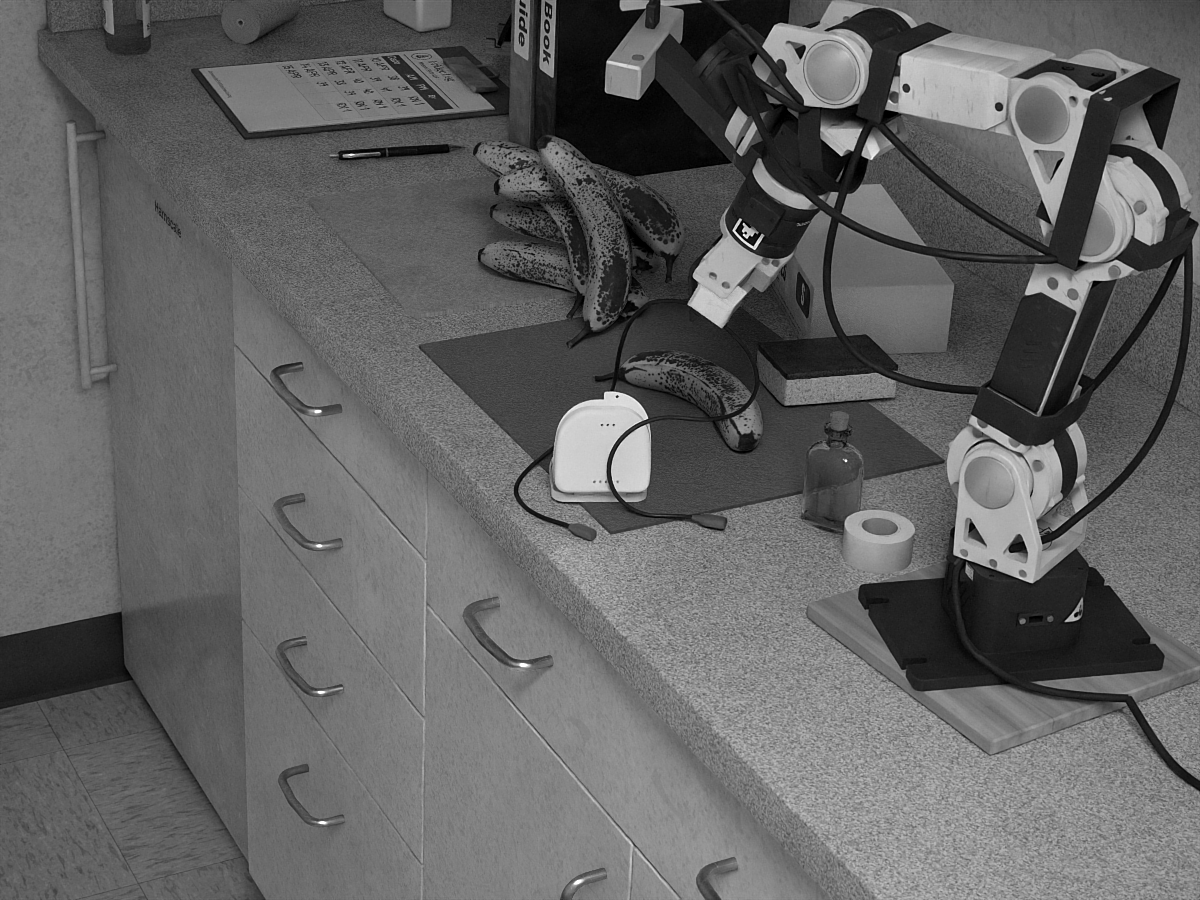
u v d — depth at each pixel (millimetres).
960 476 1650
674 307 2218
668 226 2119
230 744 2862
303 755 2516
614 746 1827
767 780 1569
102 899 2888
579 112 2452
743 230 1703
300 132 2580
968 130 2358
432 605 2112
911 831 1526
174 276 2730
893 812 1544
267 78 2719
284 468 2407
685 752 1721
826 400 2044
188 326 2716
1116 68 1552
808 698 1656
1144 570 1832
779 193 1671
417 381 2066
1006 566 1653
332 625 2360
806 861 1538
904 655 1669
